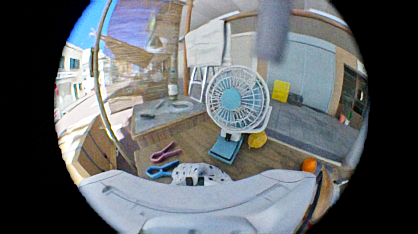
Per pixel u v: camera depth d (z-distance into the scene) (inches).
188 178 3.71
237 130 8.51
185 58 28.71
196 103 22.08
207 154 10.10
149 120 13.29
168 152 9.67
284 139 38.10
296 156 7.68
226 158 8.71
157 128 11.81
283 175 2.00
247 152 10.25
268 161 8.35
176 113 16.56
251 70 7.25
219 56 16.57
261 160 8.71
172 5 18.25
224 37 15.49
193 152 10.25
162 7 16.44
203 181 3.56
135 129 10.36
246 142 12.07
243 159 9.24
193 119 17.25
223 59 17.43
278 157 8.54
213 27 14.41
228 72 8.07
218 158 9.27
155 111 16.71
